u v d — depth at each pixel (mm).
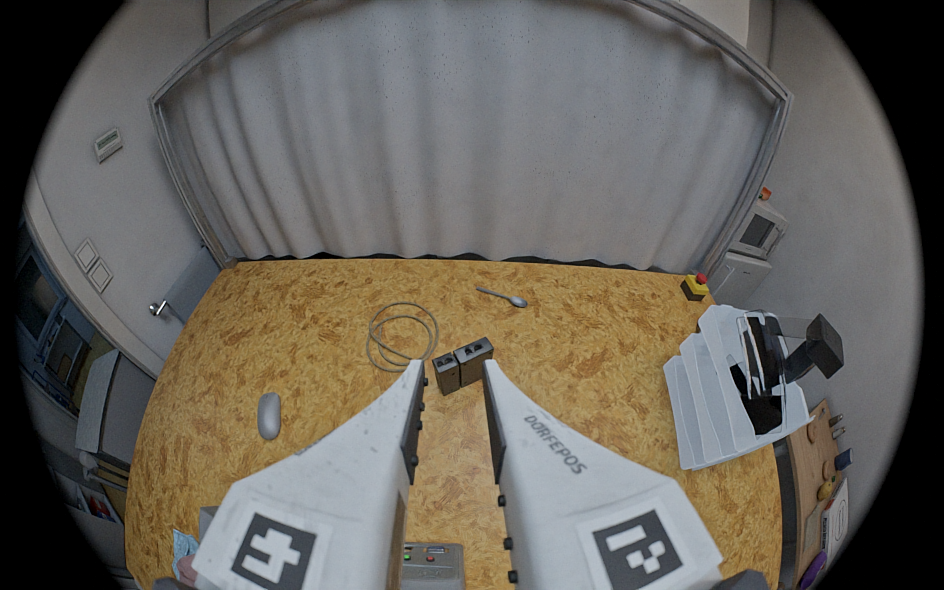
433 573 177
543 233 670
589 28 269
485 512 315
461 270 690
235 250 726
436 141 480
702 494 268
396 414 59
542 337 548
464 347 408
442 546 249
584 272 694
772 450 263
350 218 633
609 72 332
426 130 466
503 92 394
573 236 652
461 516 310
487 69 366
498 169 523
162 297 500
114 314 268
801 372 190
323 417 412
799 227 533
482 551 268
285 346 513
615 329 560
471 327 566
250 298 613
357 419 55
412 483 55
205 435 326
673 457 340
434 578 163
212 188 507
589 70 339
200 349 475
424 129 466
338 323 565
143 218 371
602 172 512
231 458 312
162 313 499
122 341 295
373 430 52
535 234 678
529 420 58
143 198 350
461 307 604
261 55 276
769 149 283
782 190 602
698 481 290
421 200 605
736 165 394
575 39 296
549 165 524
